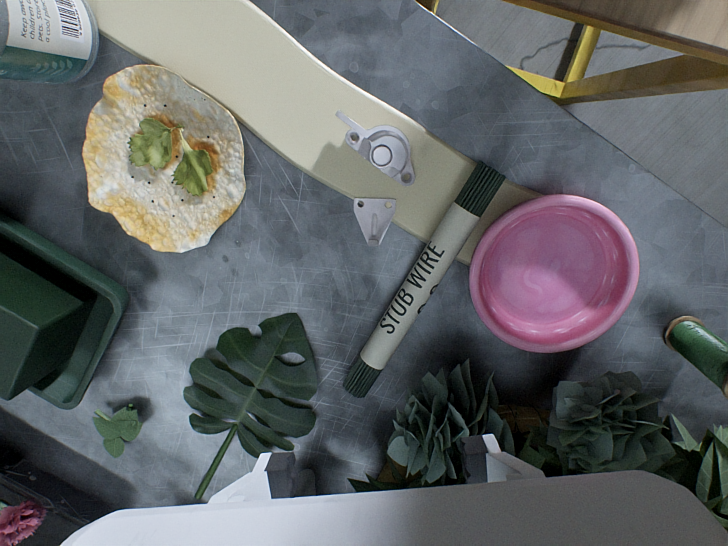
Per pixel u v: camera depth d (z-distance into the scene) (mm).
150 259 412
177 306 424
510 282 378
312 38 344
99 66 364
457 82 344
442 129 355
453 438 342
